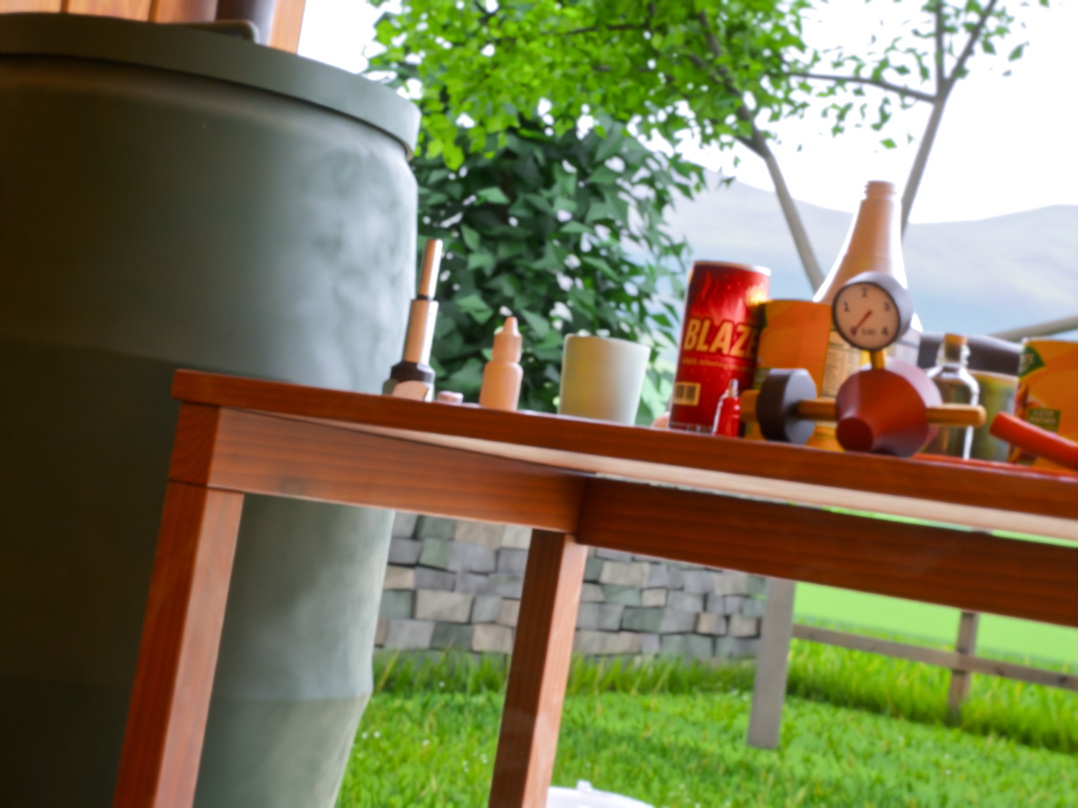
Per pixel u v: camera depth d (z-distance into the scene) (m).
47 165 1.474
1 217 1.475
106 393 1.438
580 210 17.219
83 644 1.428
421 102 16.723
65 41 1.500
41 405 1.437
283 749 1.523
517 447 1.170
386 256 1.598
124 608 1.436
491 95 8.503
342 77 1.554
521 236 17.003
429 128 8.457
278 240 1.500
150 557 1.442
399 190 1.625
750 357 1.205
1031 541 1.442
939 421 1.046
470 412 1.160
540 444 1.127
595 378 1.607
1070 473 1.137
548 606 1.665
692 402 1.198
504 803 1.662
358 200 1.562
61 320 1.441
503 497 1.580
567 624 1.681
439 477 1.504
